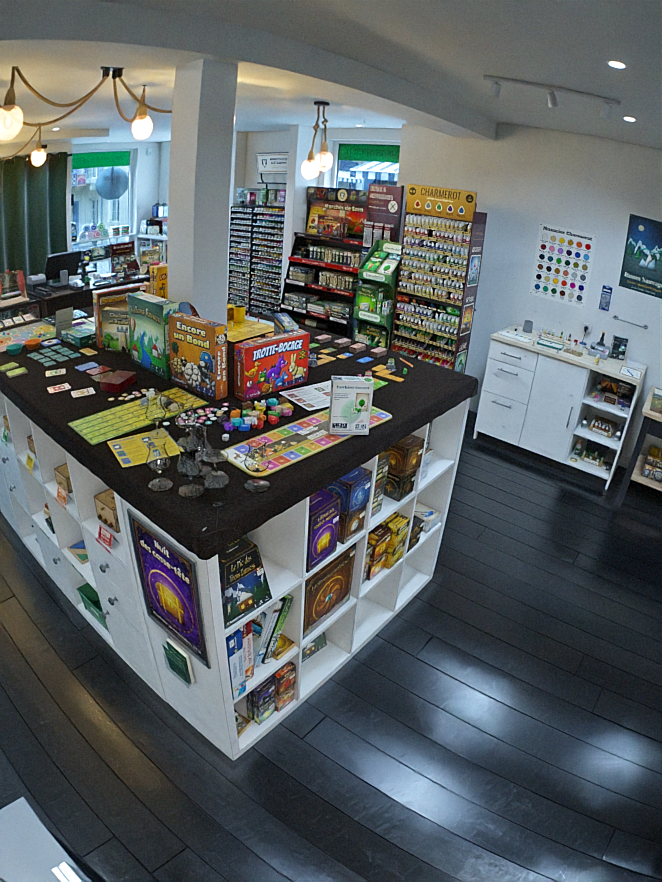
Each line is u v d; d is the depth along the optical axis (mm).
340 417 1634
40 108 2781
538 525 3245
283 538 1633
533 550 3009
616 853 1275
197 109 1828
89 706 1818
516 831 1443
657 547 3042
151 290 2701
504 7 1240
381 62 2273
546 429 3858
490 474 3801
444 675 2163
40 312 3873
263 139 5621
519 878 1257
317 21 1644
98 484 1795
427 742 1839
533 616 2506
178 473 1396
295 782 1649
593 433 3732
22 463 2105
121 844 1296
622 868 1206
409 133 4241
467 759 1761
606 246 3565
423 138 4180
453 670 2189
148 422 1648
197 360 1831
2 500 2731
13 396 1834
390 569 2232
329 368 2208
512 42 1599
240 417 1732
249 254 6030
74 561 2069
